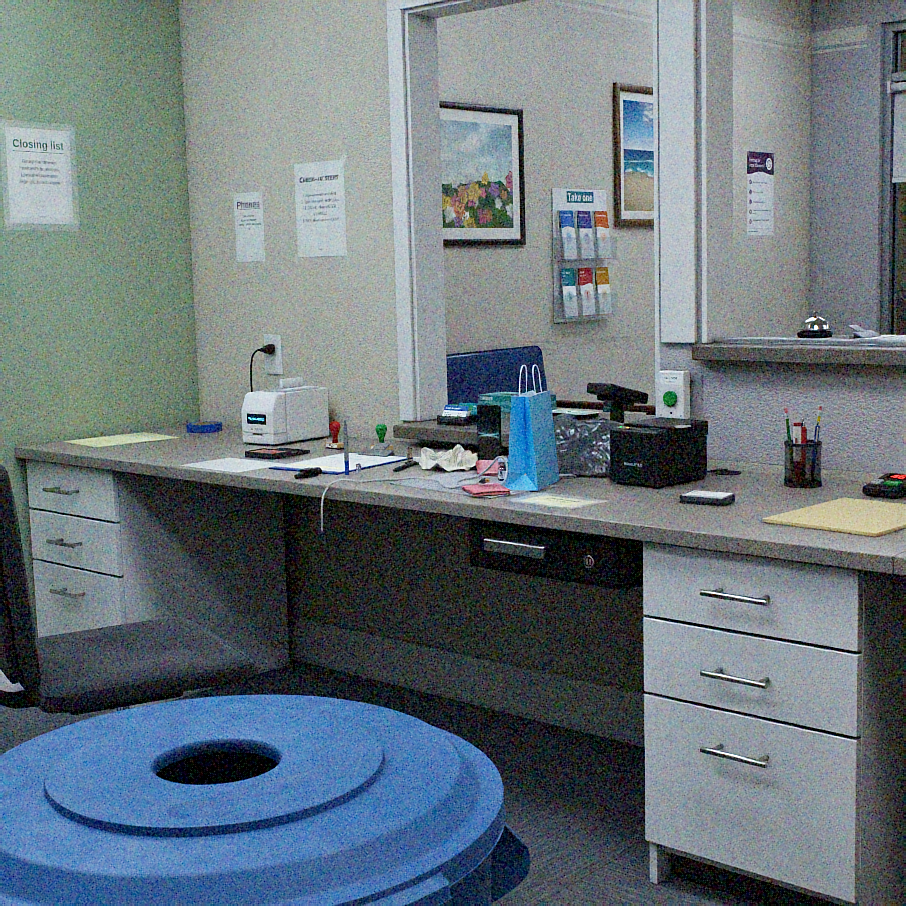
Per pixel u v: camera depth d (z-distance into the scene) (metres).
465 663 3.964
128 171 4.392
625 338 6.490
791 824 2.548
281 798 1.313
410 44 3.856
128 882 1.176
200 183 4.523
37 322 4.188
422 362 3.980
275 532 4.331
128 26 4.355
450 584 3.986
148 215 4.459
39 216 4.166
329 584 4.333
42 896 1.189
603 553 2.759
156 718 1.557
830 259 7.689
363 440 4.083
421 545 4.045
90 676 2.730
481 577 3.903
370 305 4.069
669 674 2.690
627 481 3.130
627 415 4.006
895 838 2.590
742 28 7.074
